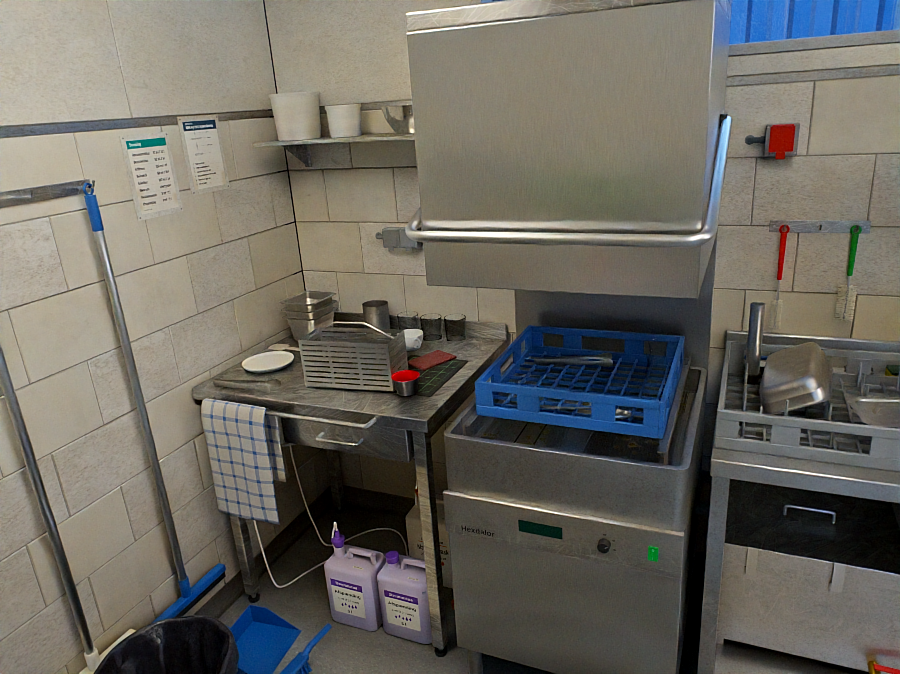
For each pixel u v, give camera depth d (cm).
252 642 231.6
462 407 265.5
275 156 253.5
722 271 209.8
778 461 155.5
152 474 211.1
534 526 178.6
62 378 180.4
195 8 212.5
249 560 245.2
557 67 137.8
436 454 278.5
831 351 190.9
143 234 200.9
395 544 278.4
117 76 188.7
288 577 263.2
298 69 244.6
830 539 178.1
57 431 180.3
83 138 180.6
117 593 202.3
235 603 251.1
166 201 207.4
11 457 169.3
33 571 177.0
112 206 190.4
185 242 216.2
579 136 140.6
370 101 237.6
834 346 201.4
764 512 191.1
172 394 216.1
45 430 177.1
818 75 183.0
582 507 172.5
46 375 176.1
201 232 222.1
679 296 143.5
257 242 247.9
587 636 185.9
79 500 188.0
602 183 142.0
